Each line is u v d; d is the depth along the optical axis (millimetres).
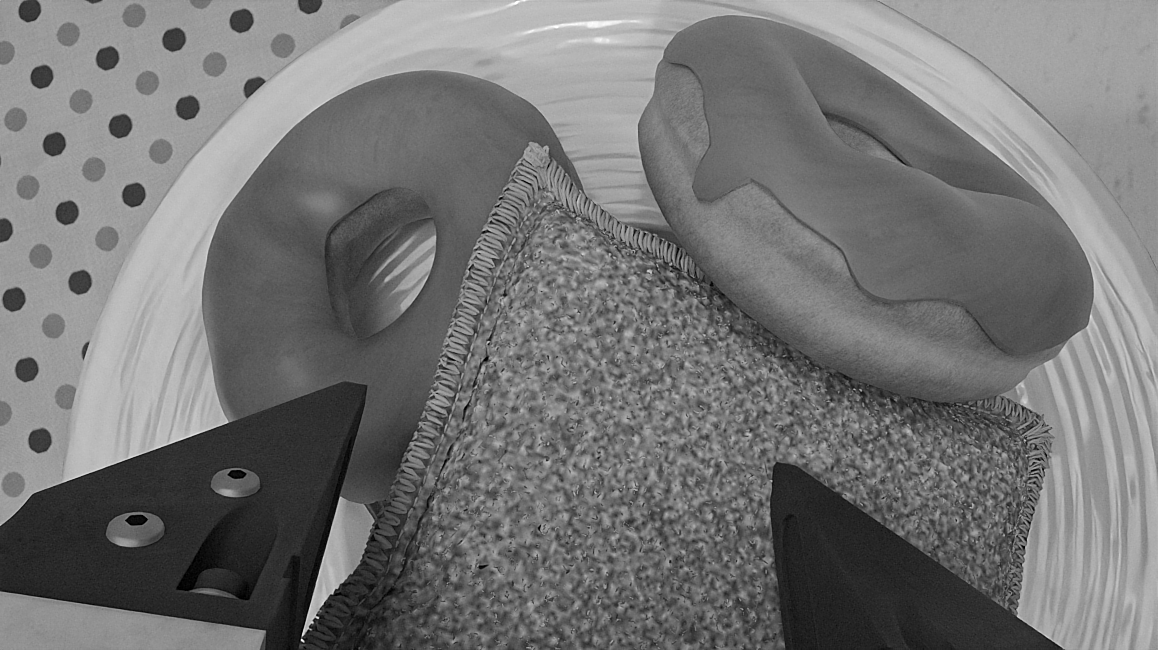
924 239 140
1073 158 220
